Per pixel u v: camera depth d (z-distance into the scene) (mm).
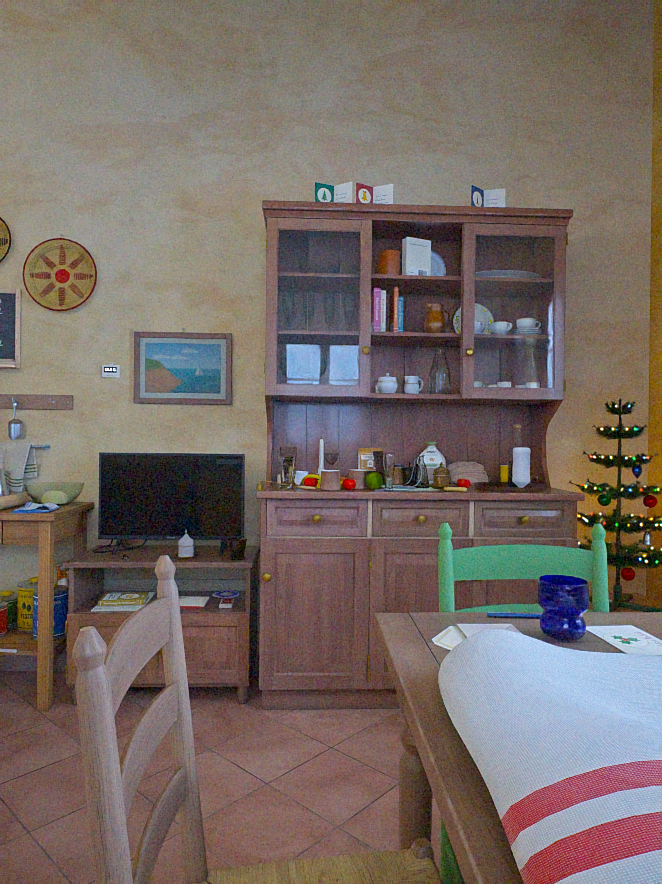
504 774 527
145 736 721
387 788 1856
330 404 2808
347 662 2353
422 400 2637
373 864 896
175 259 2786
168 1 2780
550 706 631
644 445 2888
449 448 2834
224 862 1523
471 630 1051
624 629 1078
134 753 666
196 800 862
